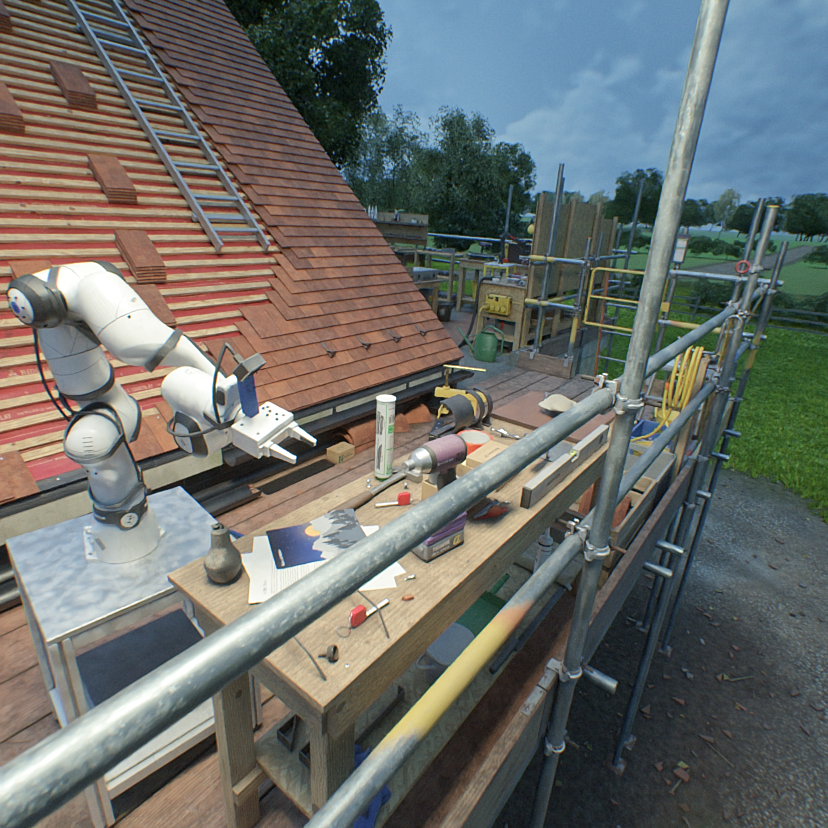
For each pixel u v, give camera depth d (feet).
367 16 104.551
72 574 4.043
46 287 3.180
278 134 14.348
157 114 12.122
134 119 11.610
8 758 4.752
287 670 2.697
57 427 7.389
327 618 3.054
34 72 10.412
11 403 7.114
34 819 1.178
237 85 14.415
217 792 4.579
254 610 1.709
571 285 21.799
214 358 9.426
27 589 3.864
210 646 1.555
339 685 2.630
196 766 4.779
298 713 2.903
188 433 3.266
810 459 32.402
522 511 4.297
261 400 9.424
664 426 12.188
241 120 13.622
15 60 10.276
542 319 18.261
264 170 13.129
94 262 3.559
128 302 3.256
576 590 7.199
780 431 36.441
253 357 2.899
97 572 4.081
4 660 5.735
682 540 11.706
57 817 4.326
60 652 3.543
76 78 10.730
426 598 3.260
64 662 3.583
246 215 11.646
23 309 3.176
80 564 4.157
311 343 10.966
